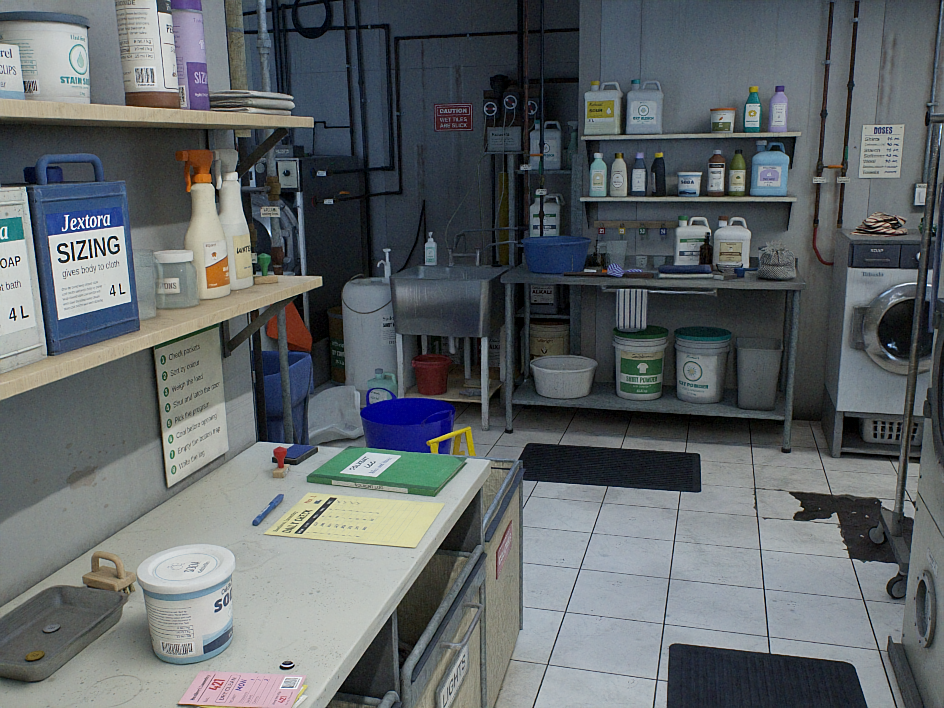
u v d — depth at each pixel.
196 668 1.250
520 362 6.567
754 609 3.059
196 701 1.167
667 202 5.050
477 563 2.024
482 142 6.110
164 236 1.815
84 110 1.259
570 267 4.804
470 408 5.457
